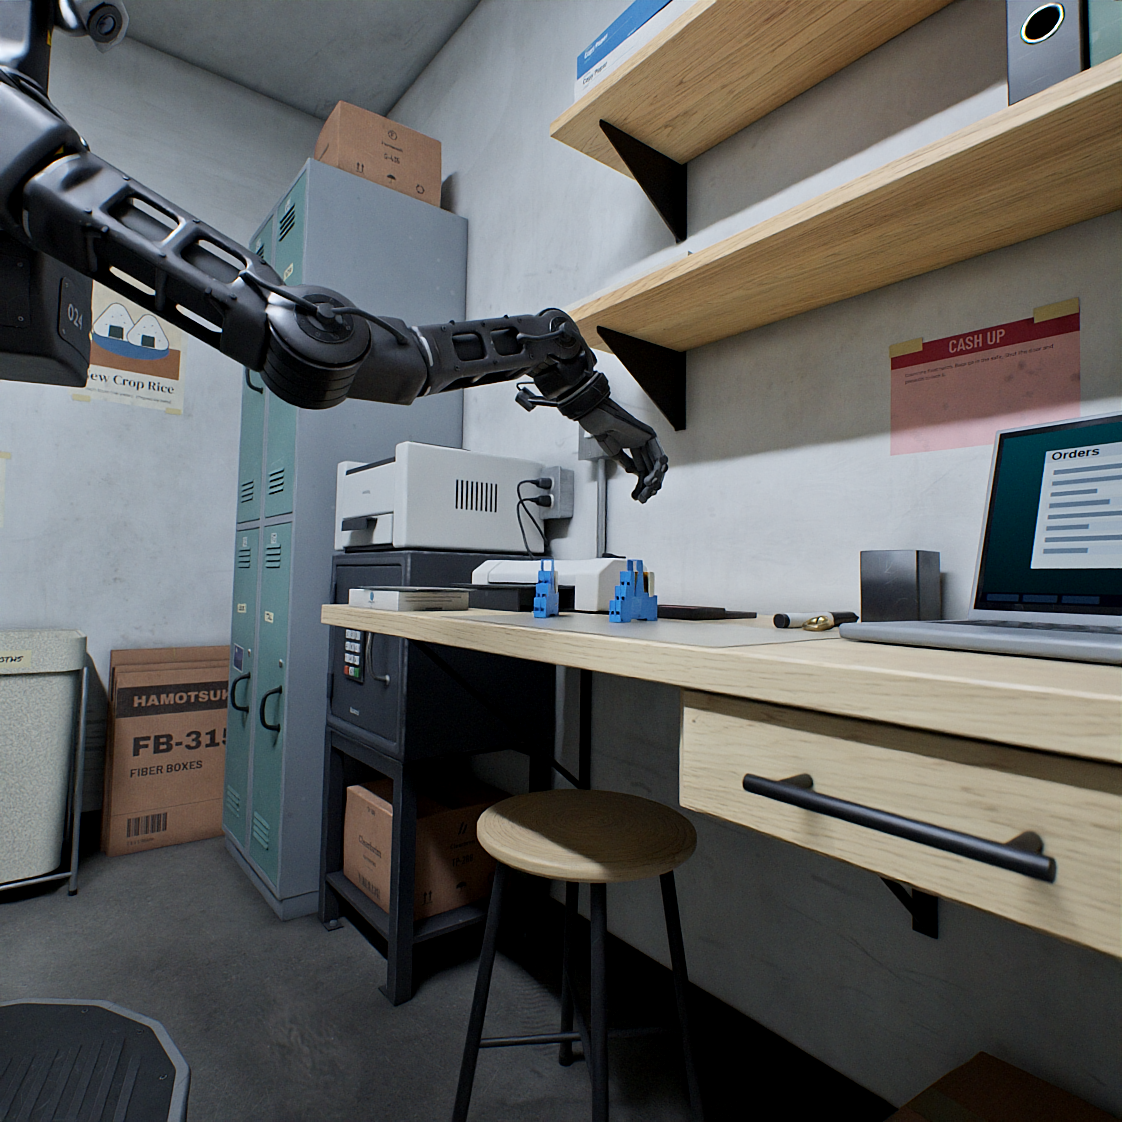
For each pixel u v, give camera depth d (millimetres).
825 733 450
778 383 1110
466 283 1928
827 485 1033
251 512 1911
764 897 1081
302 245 1671
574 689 1470
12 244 622
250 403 1980
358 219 1736
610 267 1450
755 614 982
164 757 1999
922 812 400
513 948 1467
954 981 861
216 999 1273
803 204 808
